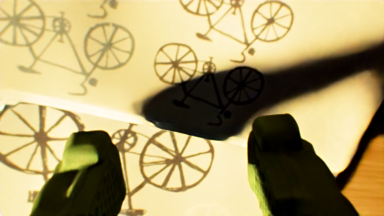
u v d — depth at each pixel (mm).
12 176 156
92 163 124
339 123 182
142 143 170
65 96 138
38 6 124
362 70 174
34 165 157
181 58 151
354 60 171
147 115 152
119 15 137
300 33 158
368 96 179
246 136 171
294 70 166
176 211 186
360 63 172
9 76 129
